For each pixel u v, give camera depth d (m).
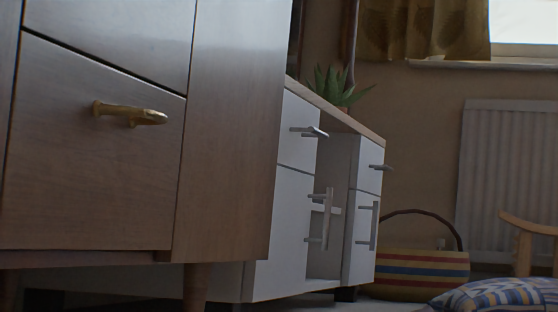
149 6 1.231
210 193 1.494
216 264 1.892
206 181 1.474
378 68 4.066
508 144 3.860
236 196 1.616
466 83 4.002
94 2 1.088
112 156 1.158
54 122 1.020
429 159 3.999
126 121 1.189
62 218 1.051
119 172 1.180
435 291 3.247
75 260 1.140
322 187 2.788
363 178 2.858
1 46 0.915
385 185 4.019
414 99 4.031
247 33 1.613
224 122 1.534
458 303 1.947
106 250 1.220
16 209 0.960
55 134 1.024
